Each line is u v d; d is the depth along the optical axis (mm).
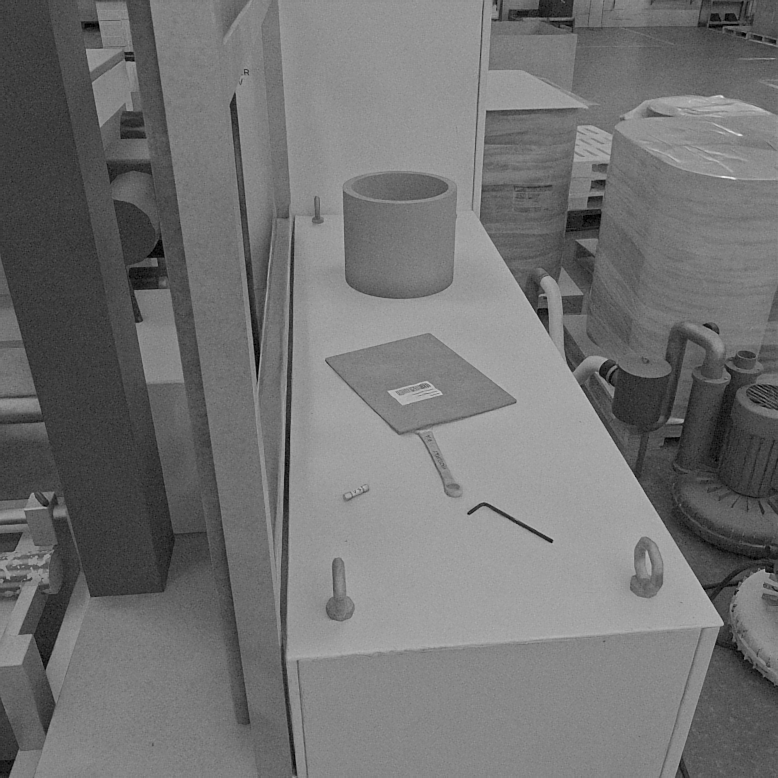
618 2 16475
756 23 14560
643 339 3131
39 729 1034
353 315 1545
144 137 1666
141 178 1440
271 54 1777
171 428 1189
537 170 3832
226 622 894
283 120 1852
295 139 1983
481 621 864
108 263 958
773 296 2972
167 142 624
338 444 1160
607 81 10759
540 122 3716
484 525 1003
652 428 2862
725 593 2481
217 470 692
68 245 901
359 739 900
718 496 2631
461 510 1029
